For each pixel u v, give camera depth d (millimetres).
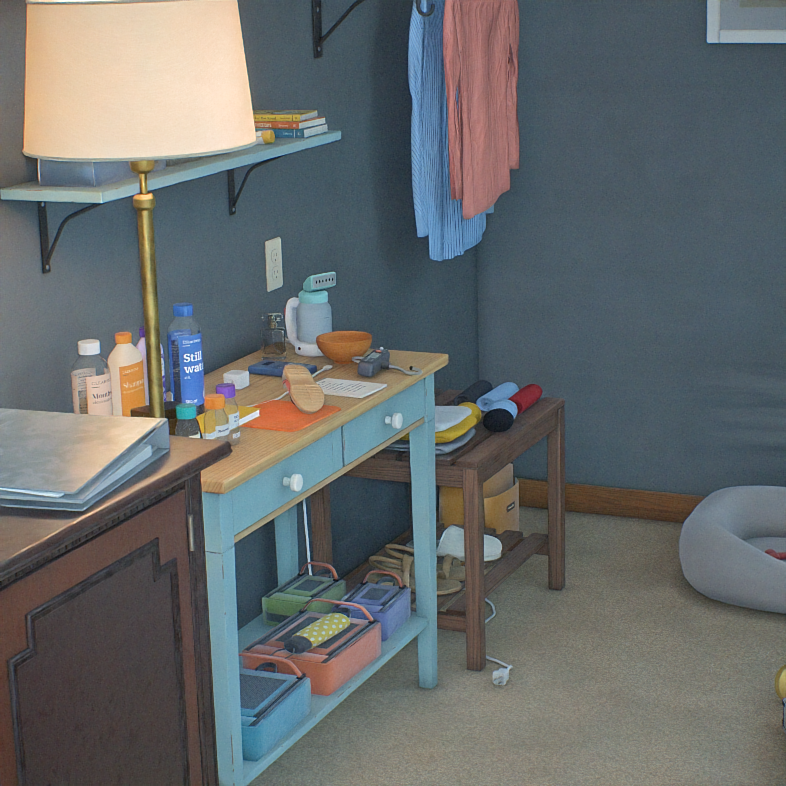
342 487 4591
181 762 2429
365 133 4560
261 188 4087
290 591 4111
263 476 3316
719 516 4767
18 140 3249
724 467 5153
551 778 3698
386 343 4771
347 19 4419
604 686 4136
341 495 4589
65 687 2163
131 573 2280
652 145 5020
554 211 5180
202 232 3864
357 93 4501
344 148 4457
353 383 3748
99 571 2211
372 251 4650
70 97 2561
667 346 5138
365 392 3673
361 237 4584
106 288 3545
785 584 4477
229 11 2626
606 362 5223
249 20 3980
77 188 3175
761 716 3954
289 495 3416
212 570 3207
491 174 4782
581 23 5020
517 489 5021
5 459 2251
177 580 2377
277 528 4211
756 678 4152
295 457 3427
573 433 5315
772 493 4916
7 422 2372
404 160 4789
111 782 2272
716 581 4568
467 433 4278
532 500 5405
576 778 3695
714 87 4913
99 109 2549
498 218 5254
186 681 2427
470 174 4643
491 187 4782
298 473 3443
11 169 3236
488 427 4337
